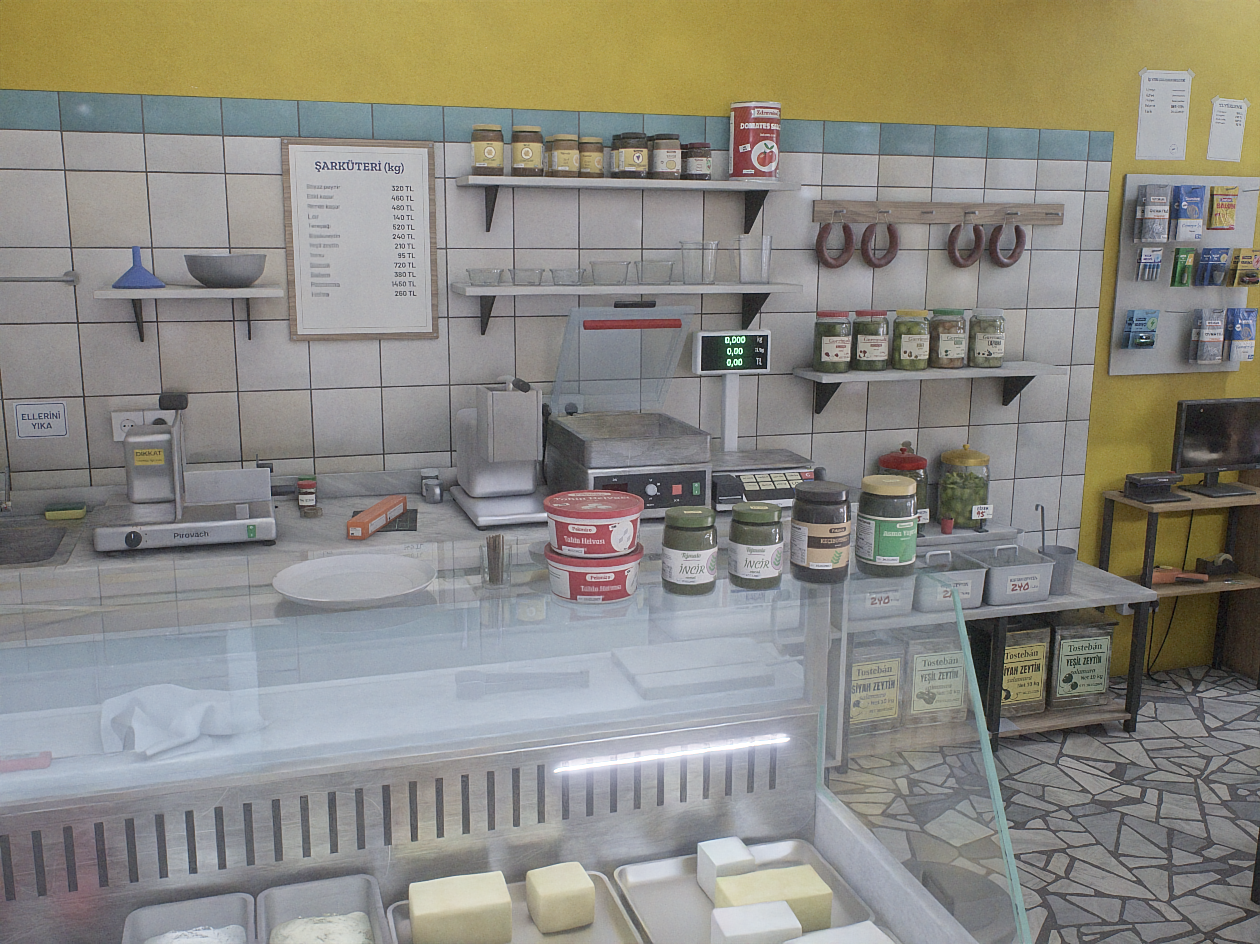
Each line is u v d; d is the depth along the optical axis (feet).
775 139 11.699
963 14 12.658
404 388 11.609
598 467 10.423
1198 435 14.014
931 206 12.913
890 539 5.327
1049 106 13.185
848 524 5.271
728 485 10.981
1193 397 14.564
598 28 11.520
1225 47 13.736
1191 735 13.293
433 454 11.822
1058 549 13.100
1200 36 13.605
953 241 12.956
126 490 10.962
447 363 11.690
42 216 10.367
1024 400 13.817
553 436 11.443
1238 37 13.763
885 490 5.302
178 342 10.901
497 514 10.400
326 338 11.264
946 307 13.267
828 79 12.336
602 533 4.913
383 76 11.006
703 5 11.789
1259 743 13.101
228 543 9.886
